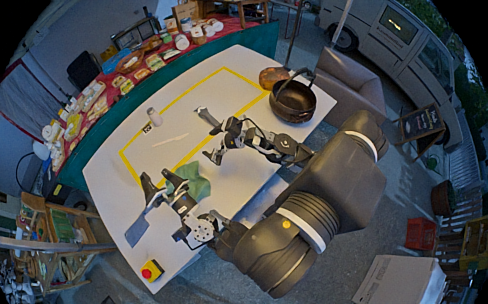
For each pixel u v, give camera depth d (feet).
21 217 1.178
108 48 4.601
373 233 4.334
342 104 3.384
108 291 3.722
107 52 4.627
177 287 3.972
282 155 1.543
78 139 2.342
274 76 2.238
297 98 2.379
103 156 2.212
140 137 2.285
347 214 0.585
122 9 3.396
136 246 1.851
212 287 4.008
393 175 4.901
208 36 3.111
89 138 2.458
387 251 4.118
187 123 2.332
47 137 2.071
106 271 3.939
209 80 2.591
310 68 6.337
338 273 4.045
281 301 3.878
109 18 3.314
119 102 2.565
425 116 3.480
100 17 2.800
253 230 0.677
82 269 2.947
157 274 1.607
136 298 3.767
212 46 3.175
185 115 2.374
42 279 1.350
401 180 4.847
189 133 2.283
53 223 1.965
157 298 3.830
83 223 3.433
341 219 0.634
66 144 2.337
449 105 2.628
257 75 2.626
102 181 2.092
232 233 1.200
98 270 3.914
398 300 2.012
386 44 4.078
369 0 2.455
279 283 0.595
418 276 1.863
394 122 5.552
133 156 2.198
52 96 2.939
